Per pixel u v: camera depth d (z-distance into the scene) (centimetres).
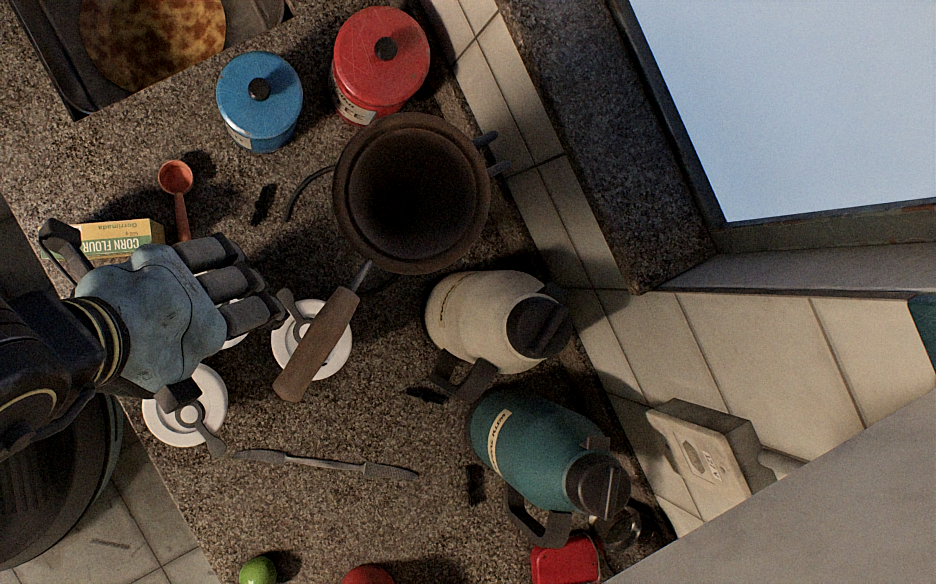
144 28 99.7
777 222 54.6
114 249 74.6
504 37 65.6
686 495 78.1
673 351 64.7
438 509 91.1
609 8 60.9
